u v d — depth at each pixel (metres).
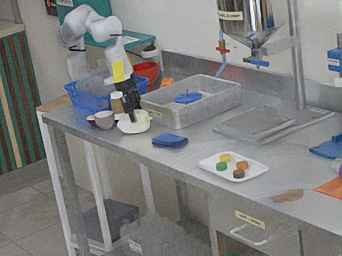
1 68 4.897
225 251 2.813
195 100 3.171
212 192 2.644
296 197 2.433
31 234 4.619
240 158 2.724
